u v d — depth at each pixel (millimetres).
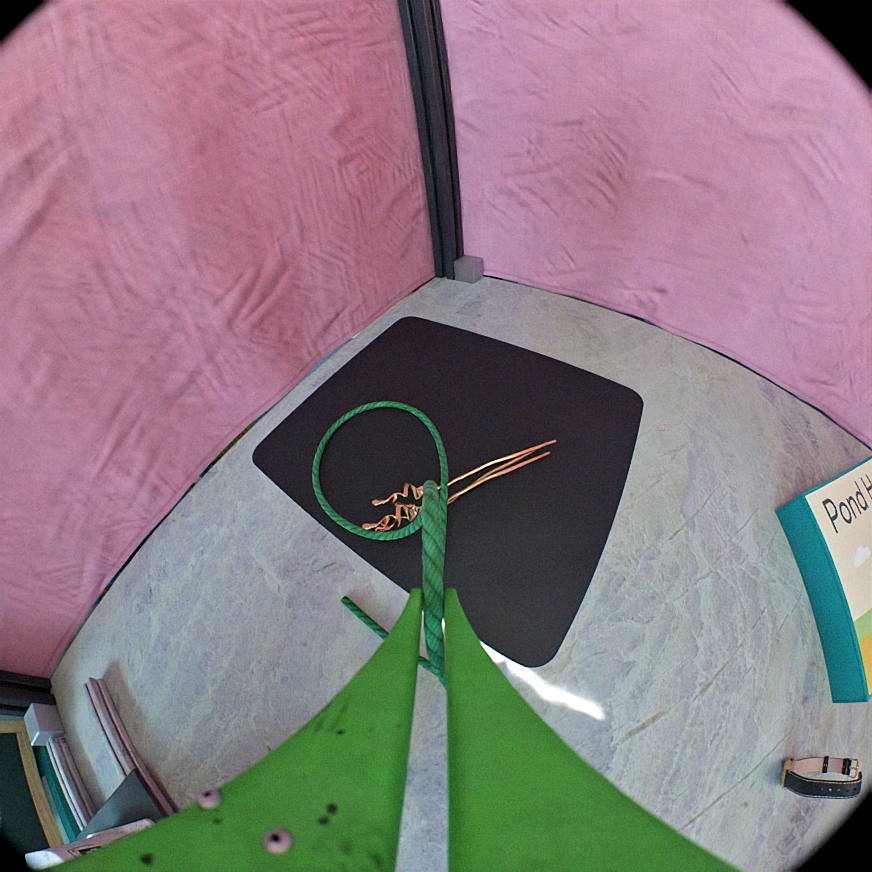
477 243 451
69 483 173
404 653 56
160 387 232
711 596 157
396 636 62
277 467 289
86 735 115
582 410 280
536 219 360
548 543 210
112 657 175
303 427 317
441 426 292
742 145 120
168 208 161
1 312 85
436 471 262
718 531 185
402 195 362
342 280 356
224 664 181
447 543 223
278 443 309
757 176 132
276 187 230
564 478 240
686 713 113
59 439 156
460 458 267
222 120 149
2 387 101
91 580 207
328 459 286
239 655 185
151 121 105
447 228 417
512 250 426
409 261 444
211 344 258
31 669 126
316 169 247
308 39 137
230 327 265
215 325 252
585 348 342
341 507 253
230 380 294
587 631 170
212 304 239
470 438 279
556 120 233
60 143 64
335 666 179
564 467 246
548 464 250
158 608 210
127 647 184
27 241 82
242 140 175
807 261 144
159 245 173
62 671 154
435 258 476
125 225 142
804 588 125
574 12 106
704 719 105
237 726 149
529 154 291
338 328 392
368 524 228
